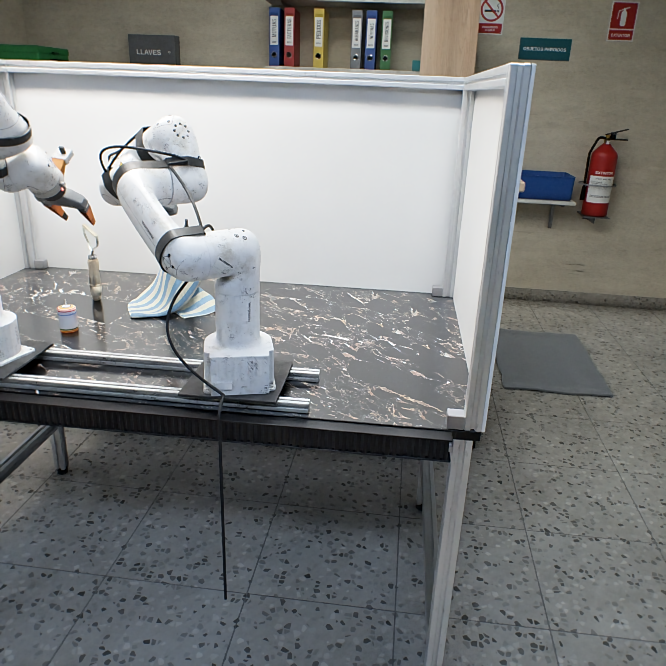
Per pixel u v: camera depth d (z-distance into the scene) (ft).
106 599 5.375
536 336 11.744
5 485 6.823
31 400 3.692
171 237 3.291
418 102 5.391
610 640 5.178
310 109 5.505
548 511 6.785
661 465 7.740
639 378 10.183
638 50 11.958
